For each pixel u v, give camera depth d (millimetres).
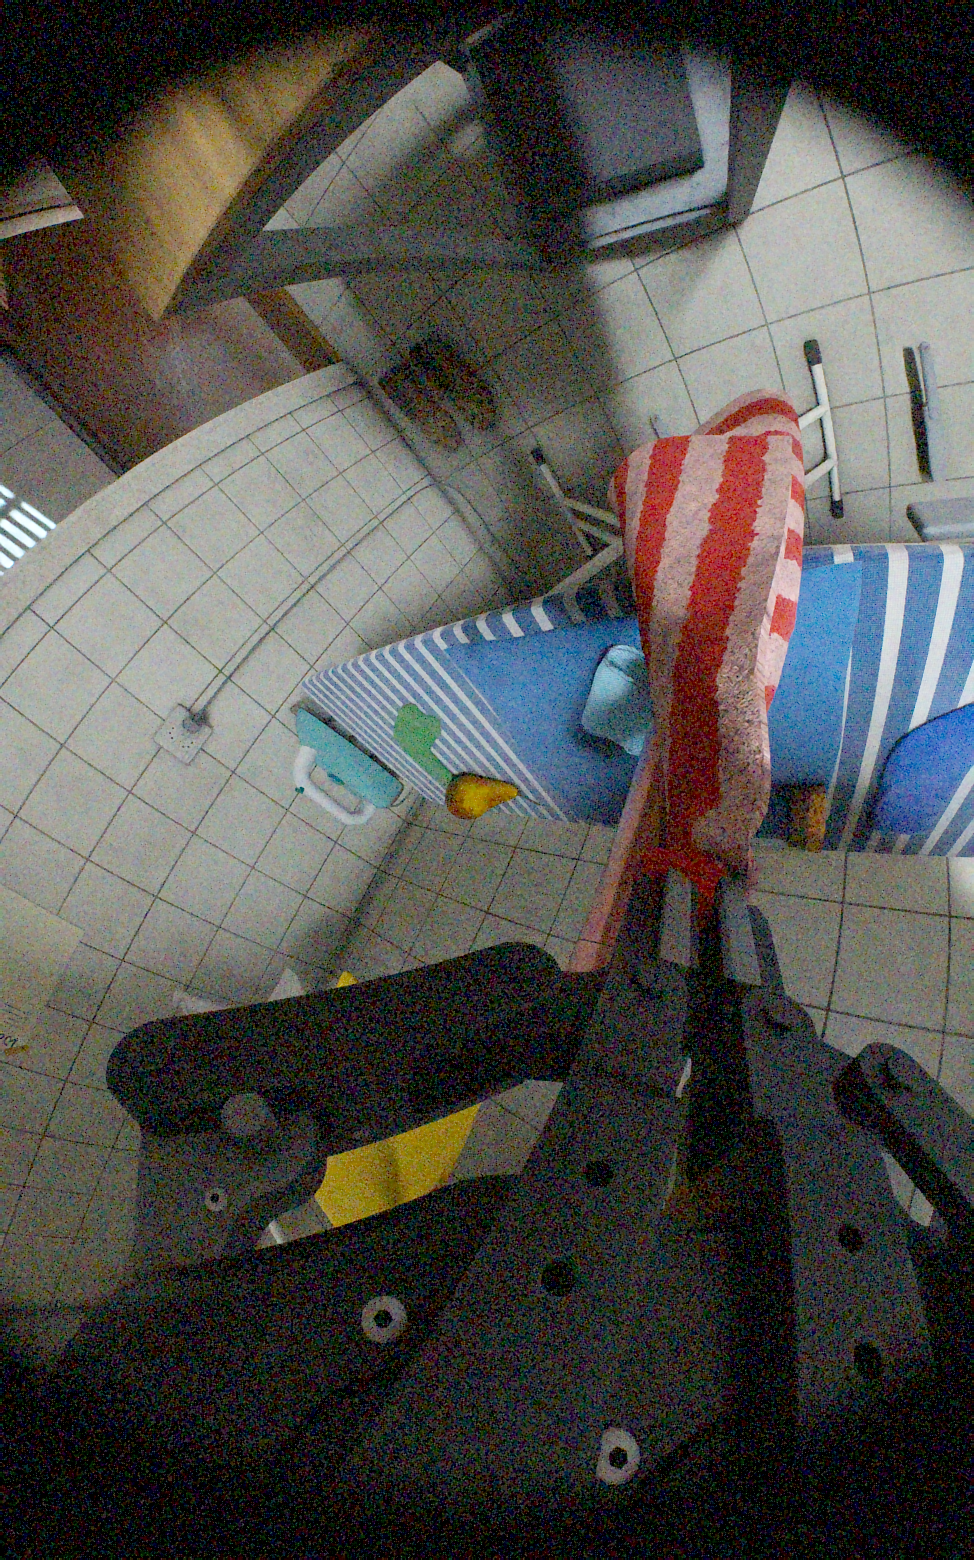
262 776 791
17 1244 276
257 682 771
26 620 432
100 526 492
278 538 766
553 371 690
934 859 367
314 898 887
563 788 531
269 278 167
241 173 67
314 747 746
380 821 1023
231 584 705
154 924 620
